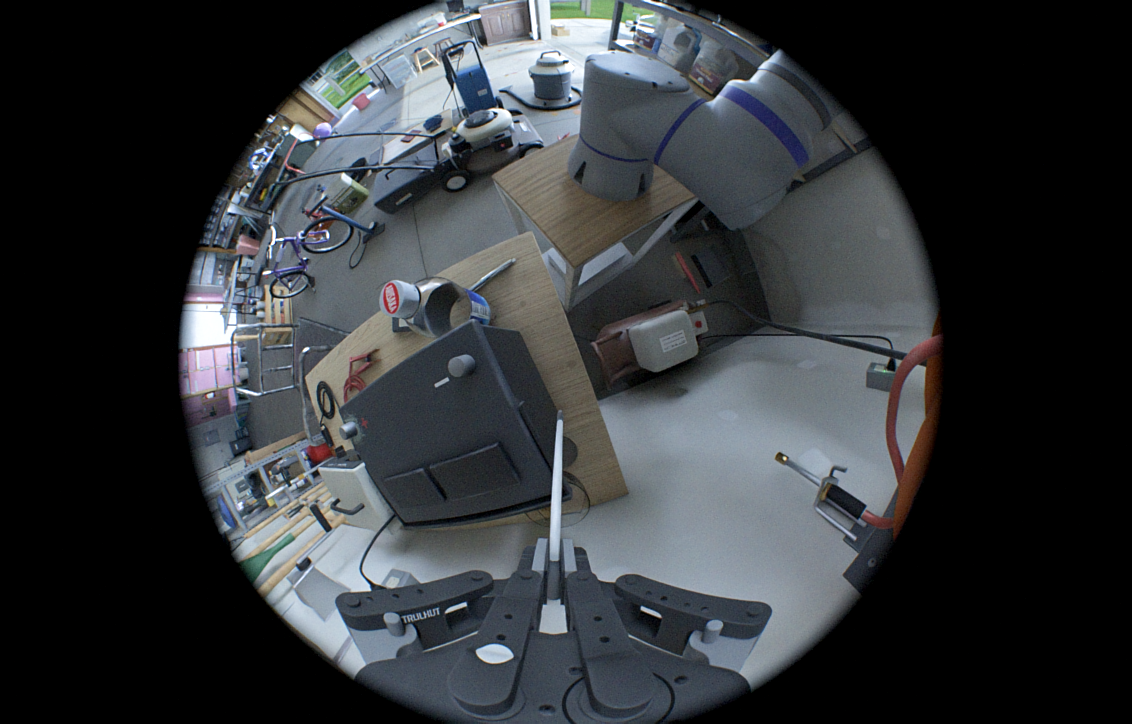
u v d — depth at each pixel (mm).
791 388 416
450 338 169
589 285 1046
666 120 150
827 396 284
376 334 369
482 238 1163
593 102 170
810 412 294
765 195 150
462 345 170
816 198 353
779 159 101
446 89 931
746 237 962
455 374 153
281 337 1090
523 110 1023
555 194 391
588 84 141
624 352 889
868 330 284
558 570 84
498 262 355
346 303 1202
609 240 402
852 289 369
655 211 392
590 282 1044
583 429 384
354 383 375
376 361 361
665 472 418
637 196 382
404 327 347
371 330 368
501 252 353
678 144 172
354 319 1216
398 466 184
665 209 390
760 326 1082
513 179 386
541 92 873
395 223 1141
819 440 219
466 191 1124
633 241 1159
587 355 1231
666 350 696
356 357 359
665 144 184
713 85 245
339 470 264
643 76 104
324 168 990
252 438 1516
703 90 302
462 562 307
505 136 822
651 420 682
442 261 1178
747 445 354
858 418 162
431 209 1135
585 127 234
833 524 80
